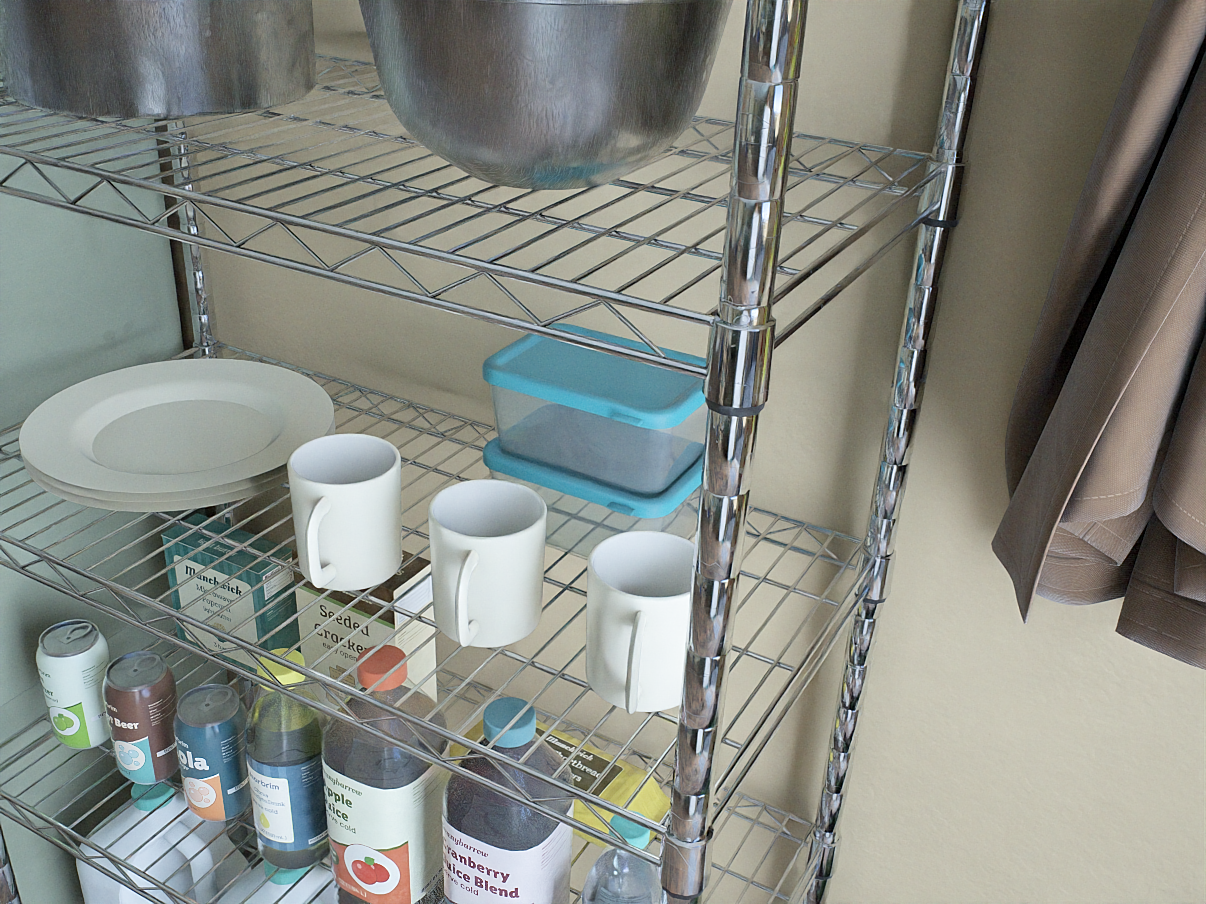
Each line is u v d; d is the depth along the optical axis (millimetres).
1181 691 955
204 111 853
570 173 704
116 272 1257
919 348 901
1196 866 1010
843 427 1011
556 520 1215
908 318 896
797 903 1115
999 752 1062
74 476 970
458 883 938
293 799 1045
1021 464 878
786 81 500
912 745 1106
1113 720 995
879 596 1004
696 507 1121
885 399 981
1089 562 883
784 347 1008
